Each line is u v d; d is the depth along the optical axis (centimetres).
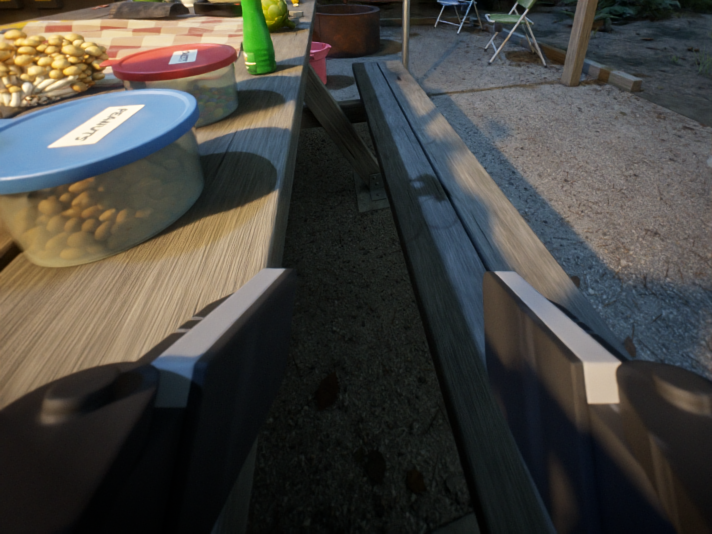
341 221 111.5
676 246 104.6
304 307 83.7
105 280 16.3
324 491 54.7
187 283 16.3
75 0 246.7
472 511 53.0
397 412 64.5
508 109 201.7
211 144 28.6
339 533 50.4
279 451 59.0
